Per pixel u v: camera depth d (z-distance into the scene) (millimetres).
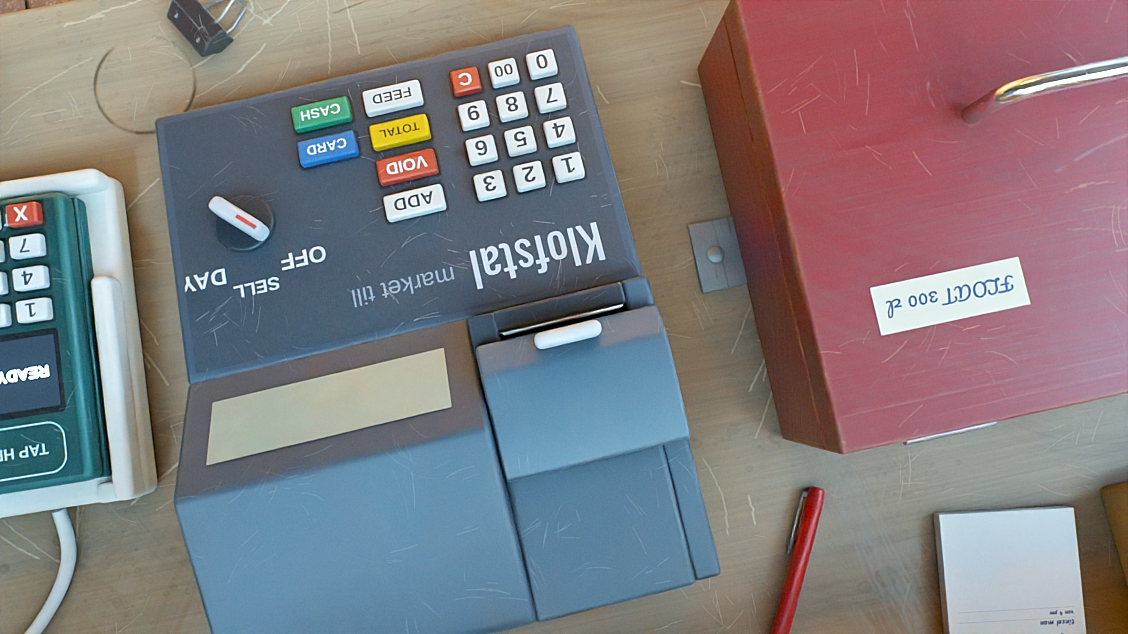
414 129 388
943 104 351
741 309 431
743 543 421
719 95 408
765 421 426
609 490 348
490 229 380
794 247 346
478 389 345
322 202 386
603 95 439
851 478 424
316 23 441
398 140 387
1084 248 347
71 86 437
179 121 398
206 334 372
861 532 422
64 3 441
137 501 420
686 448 353
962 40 353
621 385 341
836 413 340
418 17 442
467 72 395
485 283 374
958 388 341
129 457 391
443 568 336
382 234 381
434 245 379
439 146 391
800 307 352
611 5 444
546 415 340
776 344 399
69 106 436
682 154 437
